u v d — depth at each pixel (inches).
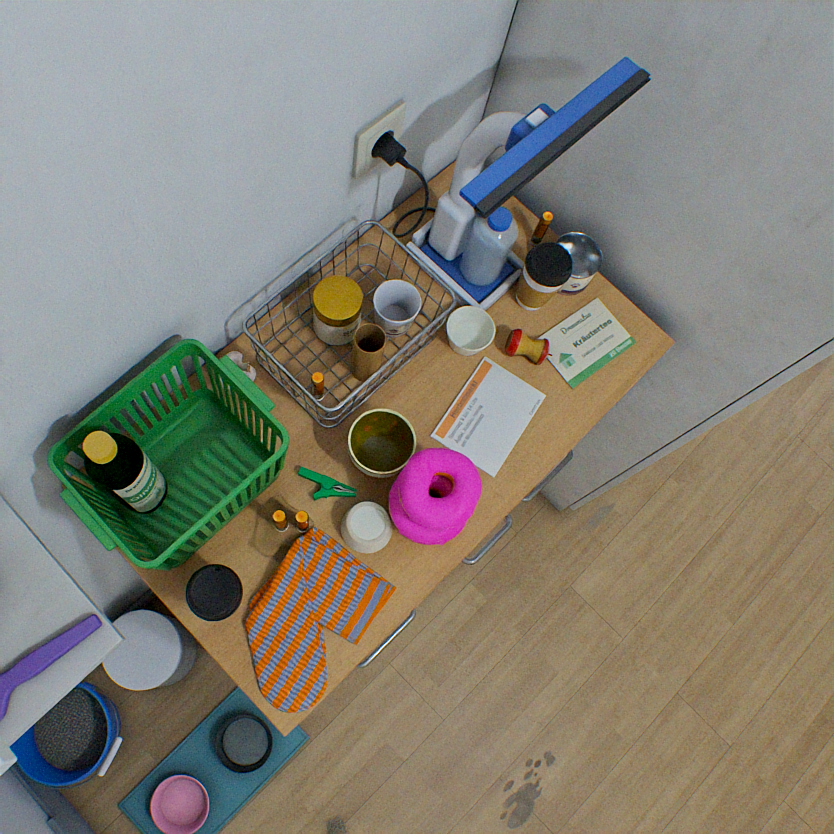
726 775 68.72
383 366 35.80
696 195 34.32
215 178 27.51
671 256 38.42
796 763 69.37
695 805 67.83
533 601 72.00
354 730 67.85
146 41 19.98
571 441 39.59
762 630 72.62
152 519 37.02
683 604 72.82
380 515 36.54
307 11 23.97
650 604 72.62
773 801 68.31
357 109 31.25
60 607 31.14
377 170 37.31
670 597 72.93
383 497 38.14
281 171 30.61
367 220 37.88
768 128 29.02
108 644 30.87
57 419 32.27
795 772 69.14
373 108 32.19
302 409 39.11
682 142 32.79
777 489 76.68
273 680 35.14
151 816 64.69
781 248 32.69
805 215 30.54
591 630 71.60
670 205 36.00
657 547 74.20
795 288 33.64
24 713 29.93
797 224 31.16
